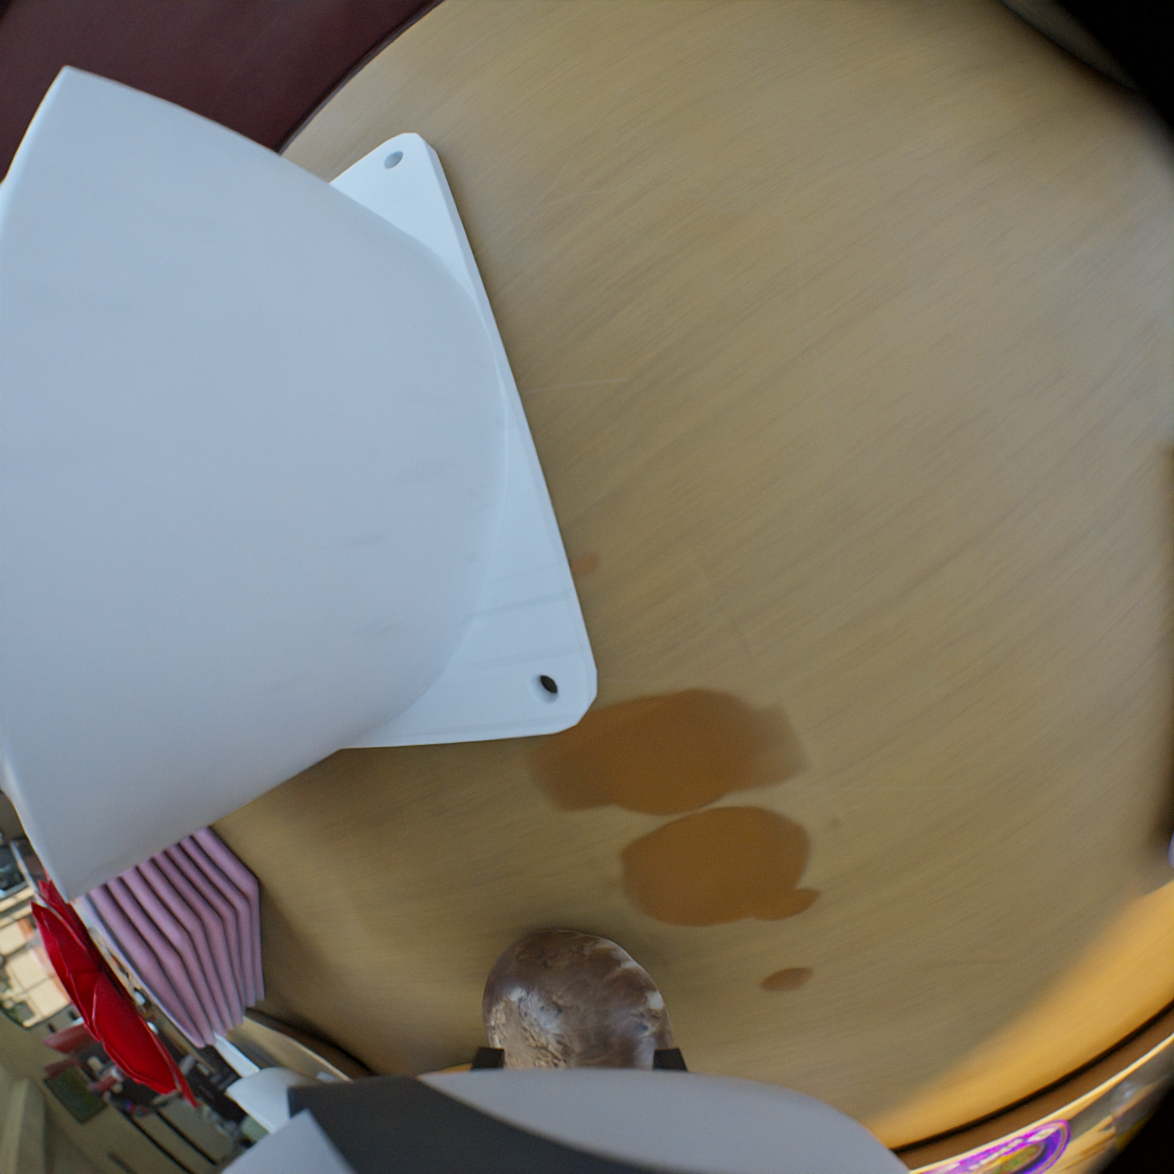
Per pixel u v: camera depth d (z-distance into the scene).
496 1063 0.053
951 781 0.058
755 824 0.074
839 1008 0.071
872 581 0.060
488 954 0.109
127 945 0.105
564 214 0.068
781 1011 0.077
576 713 0.079
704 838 0.079
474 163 0.071
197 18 0.138
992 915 0.053
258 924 0.165
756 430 0.064
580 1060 0.061
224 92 0.235
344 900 0.131
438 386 0.056
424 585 0.063
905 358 0.051
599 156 0.062
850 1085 0.070
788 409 0.061
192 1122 3.271
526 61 0.060
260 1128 0.845
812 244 0.053
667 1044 0.062
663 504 0.072
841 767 0.067
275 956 0.175
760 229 0.055
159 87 0.186
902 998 0.063
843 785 0.067
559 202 0.067
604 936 0.093
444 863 0.107
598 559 0.079
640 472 0.073
